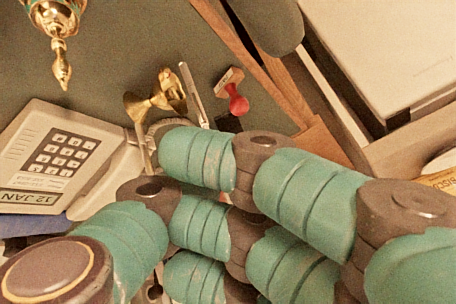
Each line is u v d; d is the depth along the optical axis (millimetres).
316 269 109
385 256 72
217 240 133
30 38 337
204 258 163
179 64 391
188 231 137
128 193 143
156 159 615
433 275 63
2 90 379
